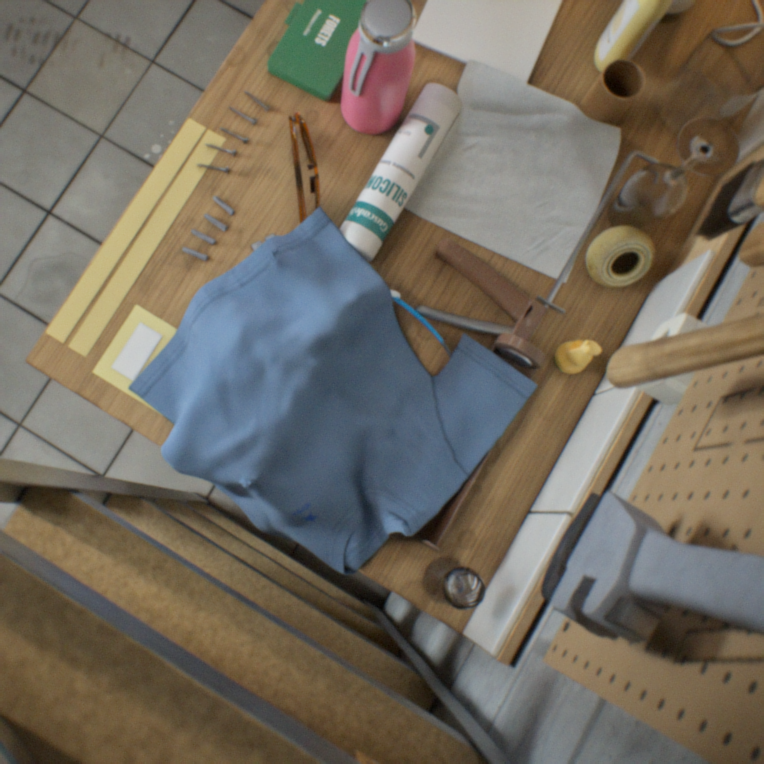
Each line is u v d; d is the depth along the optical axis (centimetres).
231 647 71.3
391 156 107.9
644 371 59.9
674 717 47.5
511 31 114.7
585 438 98.9
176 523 106.4
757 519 51.1
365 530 102.9
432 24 115.0
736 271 90.7
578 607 51.5
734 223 75.1
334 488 101.1
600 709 64.6
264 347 101.1
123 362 107.8
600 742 61.5
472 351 105.9
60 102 208.3
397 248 110.3
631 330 106.9
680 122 113.1
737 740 41.3
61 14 212.4
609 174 111.5
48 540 73.0
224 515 184.9
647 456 84.8
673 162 112.1
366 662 103.4
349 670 71.0
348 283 104.8
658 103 113.5
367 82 99.6
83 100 208.4
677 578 43.7
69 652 38.9
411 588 102.9
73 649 38.9
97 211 203.4
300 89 114.3
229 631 71.6
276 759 38.0
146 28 211.6
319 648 72.4
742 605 37.4
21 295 200.0
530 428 106.2
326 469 101.3
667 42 115.1
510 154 112.3
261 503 101.5
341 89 114.2
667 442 72.0
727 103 113.5
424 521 101.0
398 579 103.1
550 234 110.4
